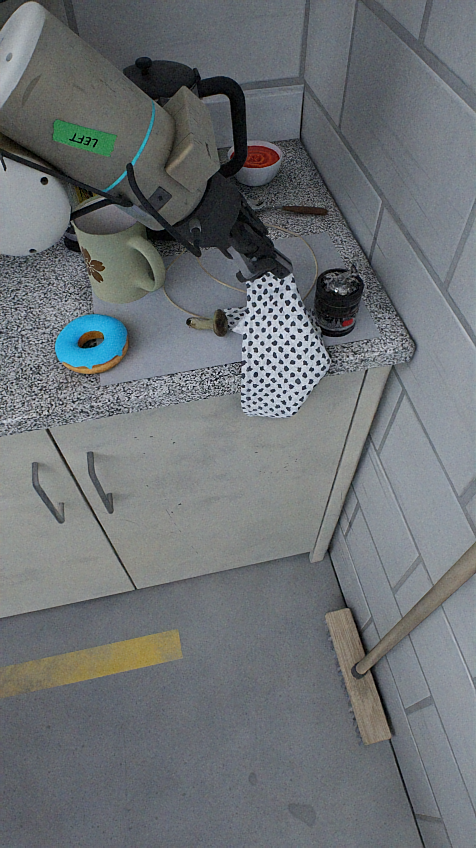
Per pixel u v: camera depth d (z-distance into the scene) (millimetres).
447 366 681
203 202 519
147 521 1051
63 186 468
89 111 415
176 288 812
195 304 792
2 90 383
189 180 476
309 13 895
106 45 873
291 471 1010
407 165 681
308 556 1502
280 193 953
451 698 854
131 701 1299
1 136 448
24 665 1347
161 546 1167
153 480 925
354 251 859
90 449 807
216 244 562
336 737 1248
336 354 735
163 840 1139
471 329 612
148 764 1222
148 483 929
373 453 1008
